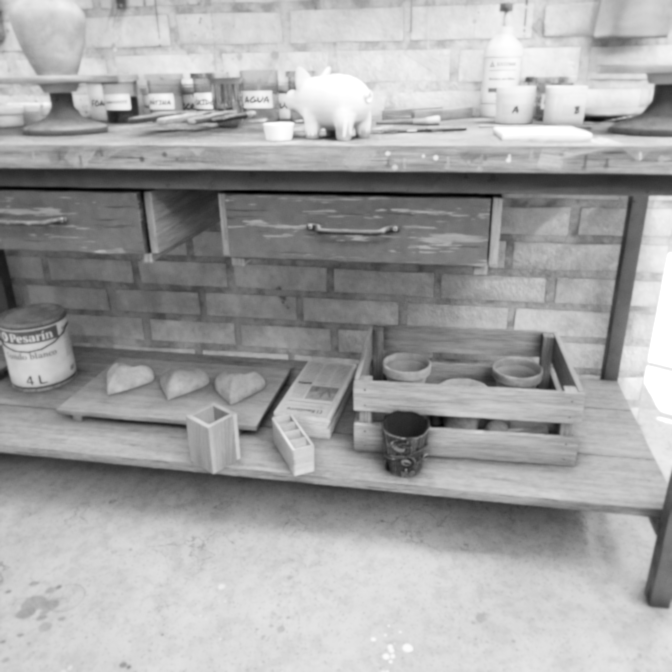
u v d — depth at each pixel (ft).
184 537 4.621
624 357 5.597
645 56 4.699
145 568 4.335
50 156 3.411
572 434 4.193
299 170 3.190
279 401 5.166
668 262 11.007
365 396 4.274
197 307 6.202
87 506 4.976
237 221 3.509
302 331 6.088
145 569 4.326
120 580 4.235
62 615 3.966
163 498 5.055
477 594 4.069
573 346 5.644
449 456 4.353
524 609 3.949
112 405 4.946
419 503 4.942
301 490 5.122
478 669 3.557
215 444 4.186
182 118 3.684
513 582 4.159
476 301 5.665
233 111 4.027
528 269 5.470
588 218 5.208
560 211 5.226
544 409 4.111
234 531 4.673
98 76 3.783
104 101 4.804
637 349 5.548
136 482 5.261
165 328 6.364
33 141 3.547
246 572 4.284
